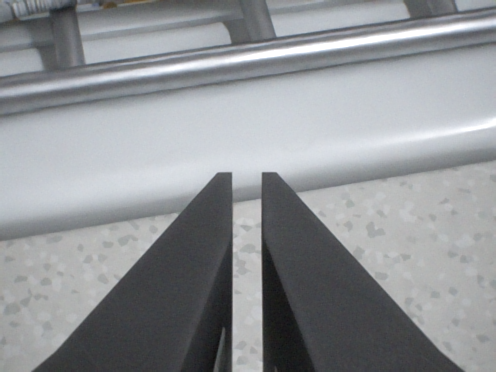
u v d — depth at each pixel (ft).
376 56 0.886
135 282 0.335
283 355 0.343
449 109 0.885
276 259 0.347
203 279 0.336
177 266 0.344
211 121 0.869
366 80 0.896
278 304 0.344
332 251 0.352
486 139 0.885
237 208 0.831
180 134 0.862
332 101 0.884
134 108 0.872
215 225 0.369
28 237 0.814
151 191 0.845
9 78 0.843
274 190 0.394
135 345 0.303
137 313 0.318
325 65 0.884
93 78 0.847
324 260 0.347
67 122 0.863
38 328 0.774
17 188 0.831
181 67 0.856
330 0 0.951
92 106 0.872
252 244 0.815
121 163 0.846
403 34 0.882
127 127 0.863
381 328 0.310
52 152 0.848
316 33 0.879
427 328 0.787
